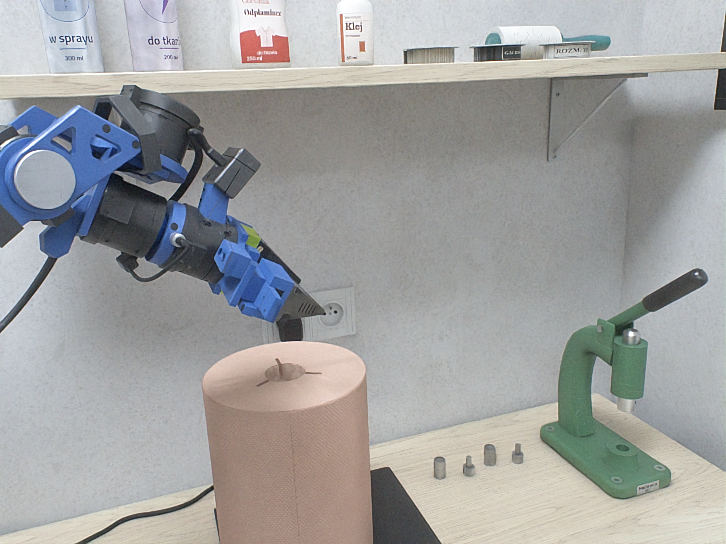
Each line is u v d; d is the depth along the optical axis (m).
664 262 1.124
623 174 1.166
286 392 0.749
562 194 1.131
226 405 0.724
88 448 0.951
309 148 0.952
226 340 0.983
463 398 1.169
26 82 0.617
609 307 1.236
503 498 0.957
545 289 1.171
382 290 1.055
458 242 1.082
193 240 0.549
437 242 1.068
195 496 0.993
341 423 0.741
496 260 1.118
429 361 1.123
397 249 1.045
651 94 1.102
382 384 1.101
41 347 0.892
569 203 1.141
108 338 0.920
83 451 0.950
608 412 1.188
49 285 0.875
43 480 0.940
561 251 1.162
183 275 0.935
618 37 1.089
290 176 0.953
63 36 0.706
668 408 1.163
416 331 1.098
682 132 1.053
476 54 0.857
